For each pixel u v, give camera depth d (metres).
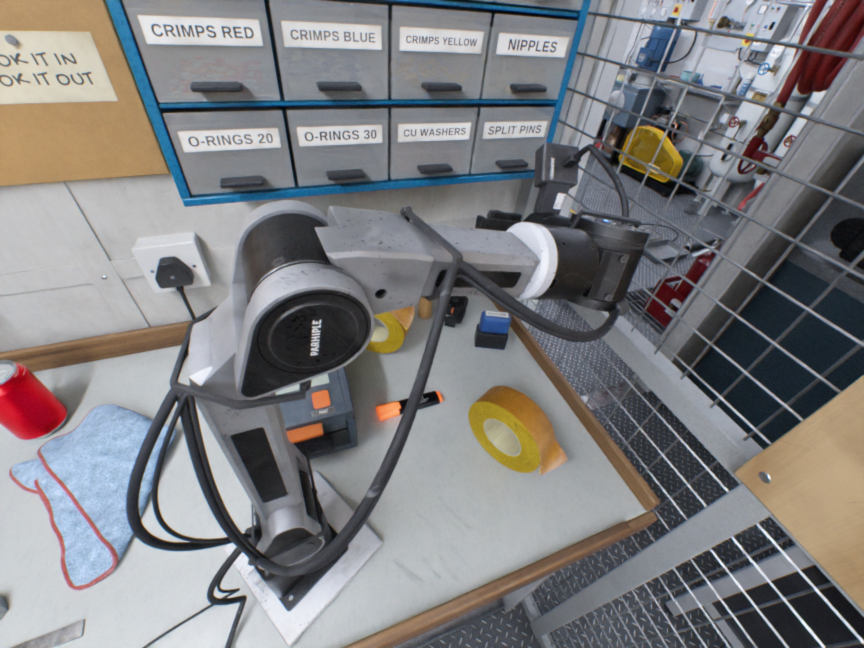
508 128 0.485
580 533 0.509
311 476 0.387
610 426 1.672
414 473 0.555
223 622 0.411
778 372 1.429
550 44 0.433
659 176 3.805
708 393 1.715
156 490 0.216
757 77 2.882
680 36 3.700
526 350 0.762
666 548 0.571
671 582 1.230
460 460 0.576
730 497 0.460
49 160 0.463
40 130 0.441
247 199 0.432
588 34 0.568
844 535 0.330
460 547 0.486
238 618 0.401
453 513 0.517
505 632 1.104
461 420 0.629
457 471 0.562
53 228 0.523
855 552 0.324
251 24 0.331
